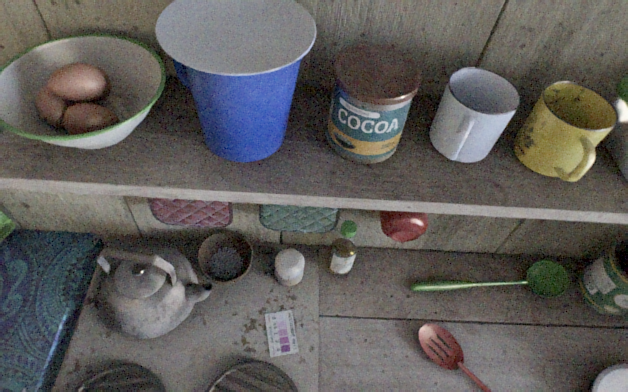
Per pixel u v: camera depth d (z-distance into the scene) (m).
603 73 0.615
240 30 0.447
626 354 0.903
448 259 1.012
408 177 0.535
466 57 0.596
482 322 0.931
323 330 0.883
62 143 0.464
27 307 0.861
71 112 0.478
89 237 0.970
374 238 0.988
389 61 0.498
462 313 0.930
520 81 0.628
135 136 0.540
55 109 0.489
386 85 0.470
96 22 0.561
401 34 0.568
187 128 0.556
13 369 0.789
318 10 0.543
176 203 0.796
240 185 0.506
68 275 0.910
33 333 0.832
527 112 0.633
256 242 1.009
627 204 0.536
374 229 0.957
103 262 0.810
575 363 0.882
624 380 0.837
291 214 0.819
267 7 0.473
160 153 0.526
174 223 0.848
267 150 0.522
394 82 0.475
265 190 0.504
